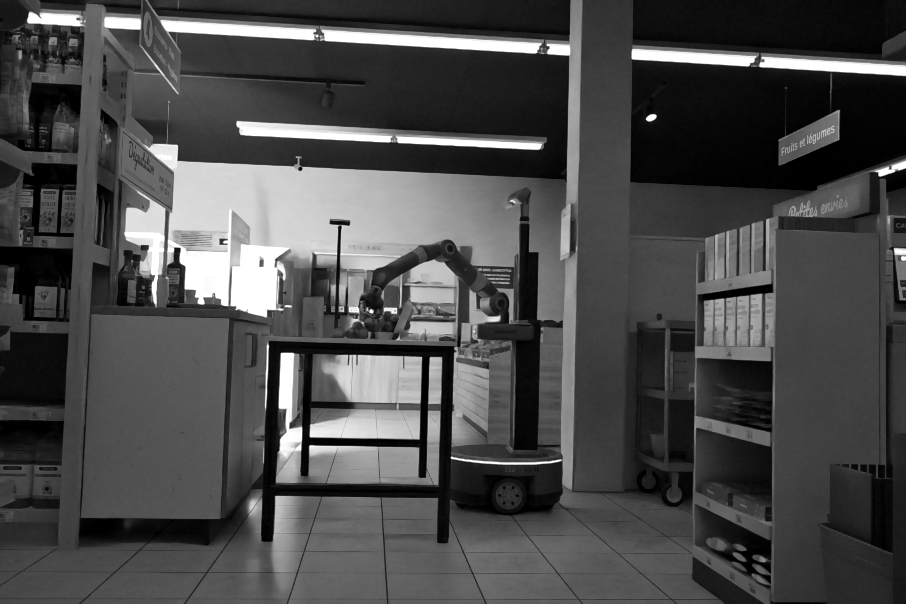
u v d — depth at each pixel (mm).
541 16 5593
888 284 2721
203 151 9916
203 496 3255
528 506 4232
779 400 2398
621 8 4868
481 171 10607
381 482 4836
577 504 4324
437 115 8077
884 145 8744
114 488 3226
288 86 7292
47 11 5568
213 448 3268
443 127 8516
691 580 2946
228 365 3291
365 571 2943
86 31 3220
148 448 3246
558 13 5535
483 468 4006
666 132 8468
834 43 5931
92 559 3000
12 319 1640
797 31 5728
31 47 3286
